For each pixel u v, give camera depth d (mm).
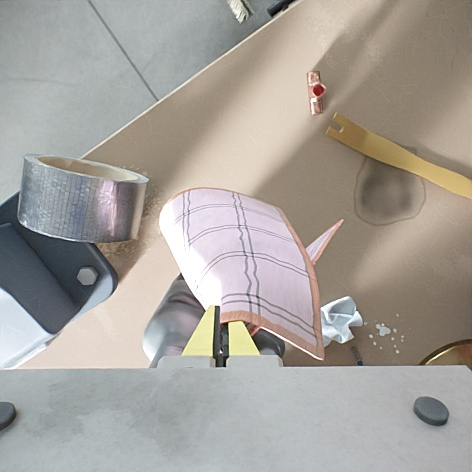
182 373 83
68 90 1145
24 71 1133
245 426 70
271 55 342
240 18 1093
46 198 273
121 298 390
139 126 354
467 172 364
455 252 380
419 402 74
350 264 383
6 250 329
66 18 1103
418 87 348
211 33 1113
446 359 391
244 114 352
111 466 62
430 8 334
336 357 404
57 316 337
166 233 251
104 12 1100
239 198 254
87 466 61
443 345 401
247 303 138
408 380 83
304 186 366
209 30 1111
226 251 175
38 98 1149
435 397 78
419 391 80
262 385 80
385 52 341
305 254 200
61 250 364
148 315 394
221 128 355
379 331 398
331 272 384
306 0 332
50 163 324
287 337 140
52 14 1101
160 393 77
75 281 371
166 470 61
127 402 74
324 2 333
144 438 67
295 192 367
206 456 64
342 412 74
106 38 1115
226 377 82
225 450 65
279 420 71
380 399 77
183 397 76
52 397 75
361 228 375
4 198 1212
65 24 1107
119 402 74
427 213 372
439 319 395
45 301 335
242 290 144
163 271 384
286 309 151
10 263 324
